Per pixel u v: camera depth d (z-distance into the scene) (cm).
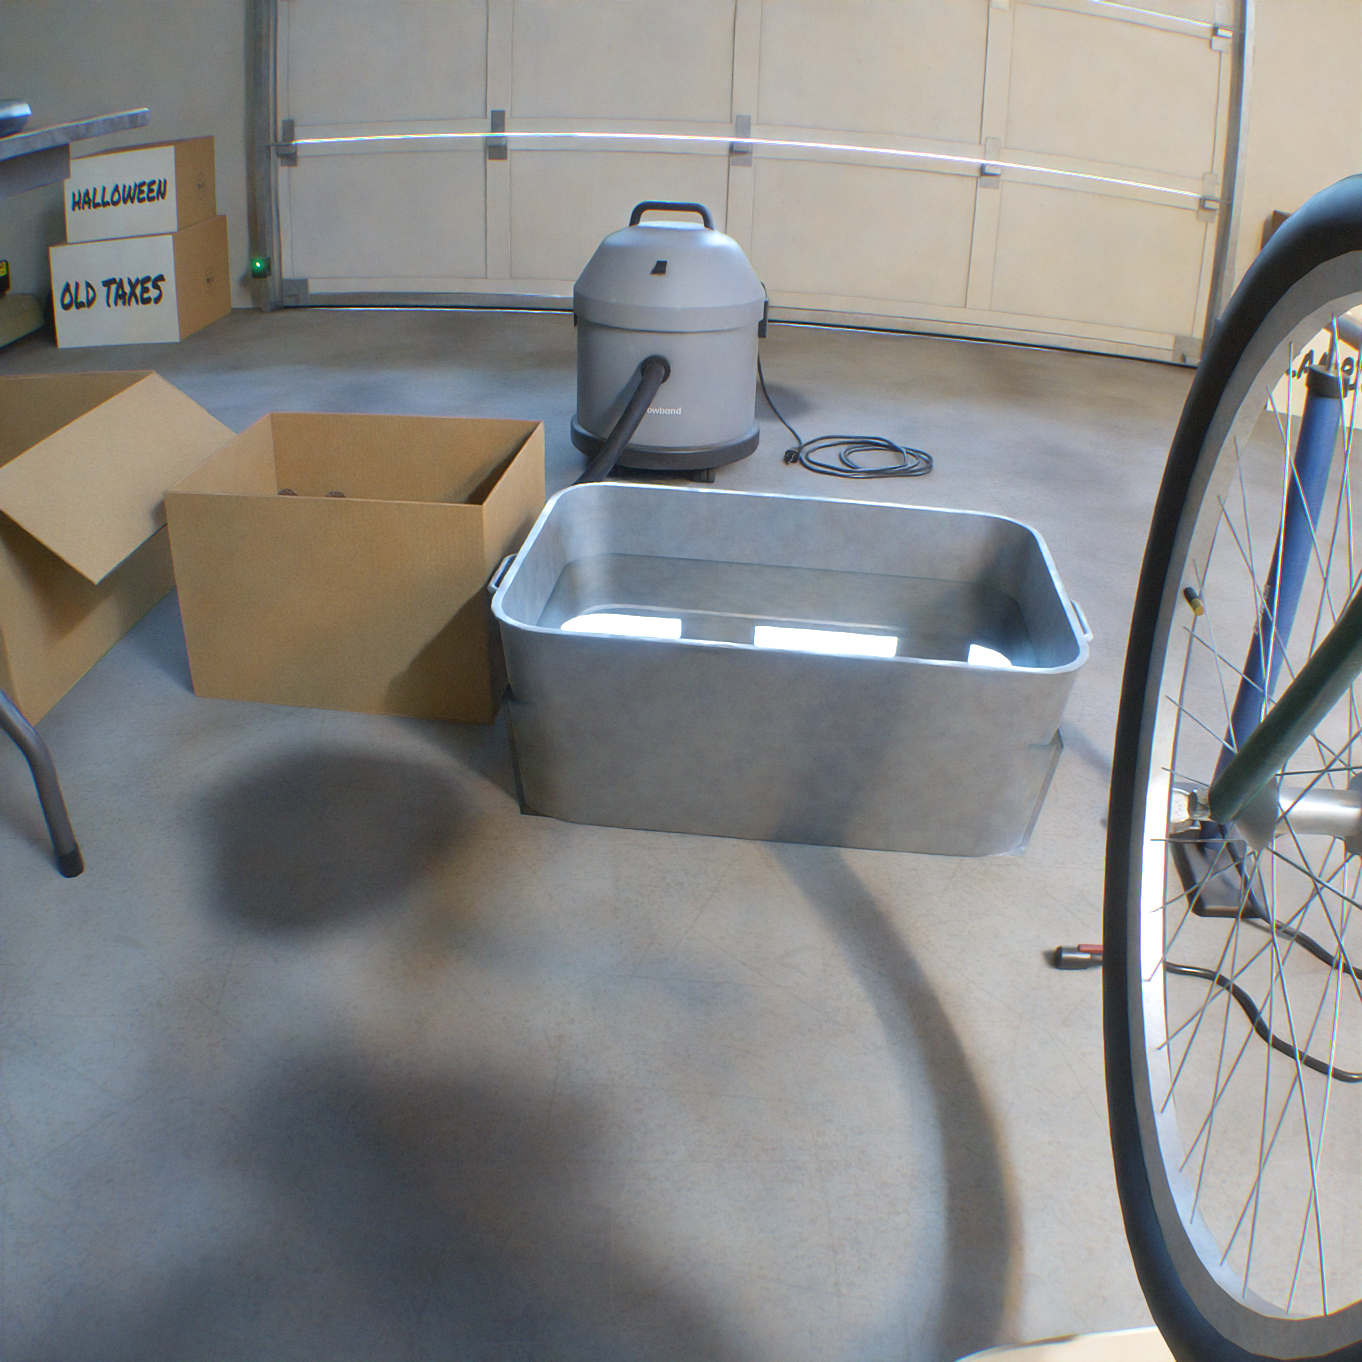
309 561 135.1
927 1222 83.0
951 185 311.1
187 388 272.1
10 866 114.0
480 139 318.0
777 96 304.6
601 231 329.0
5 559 128.5
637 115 311.4
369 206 331.1
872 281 327.6
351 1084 93.4
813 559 148.7
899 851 123.9
